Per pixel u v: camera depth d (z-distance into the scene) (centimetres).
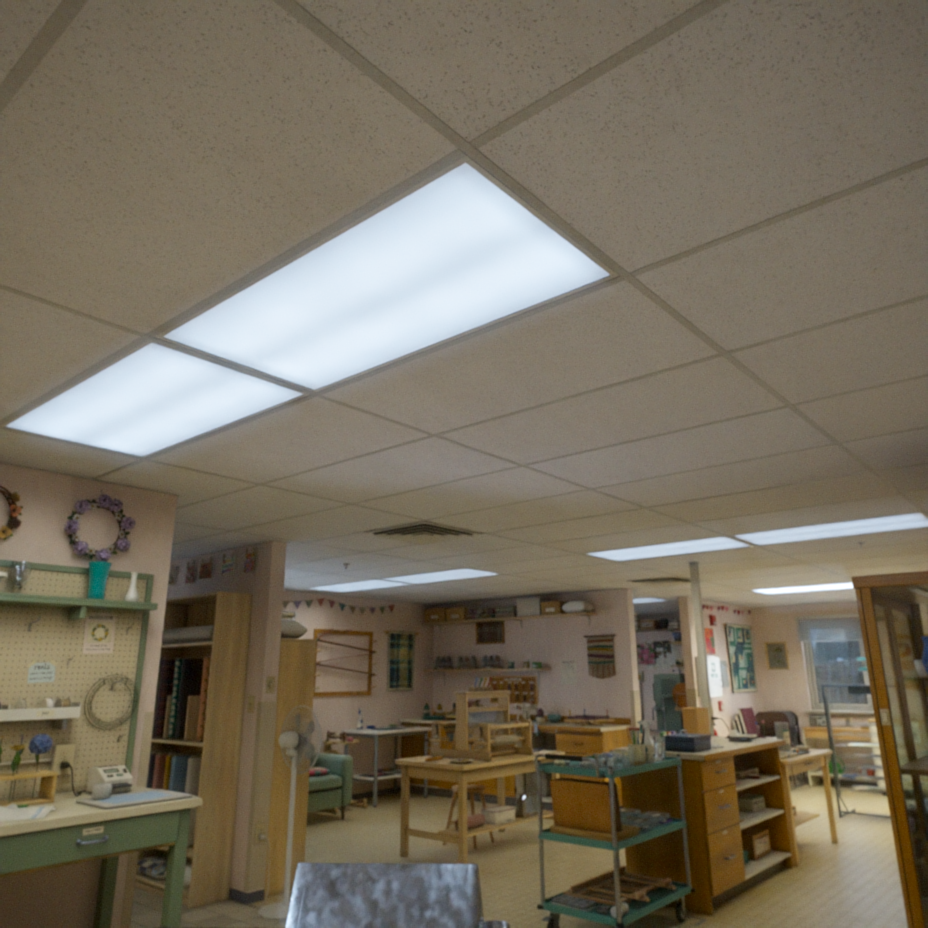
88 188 149.6
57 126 133.0
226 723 505.2
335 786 737.7
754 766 583.3
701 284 187.3
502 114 130.3
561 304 196.9
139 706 365.2
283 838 503.4
